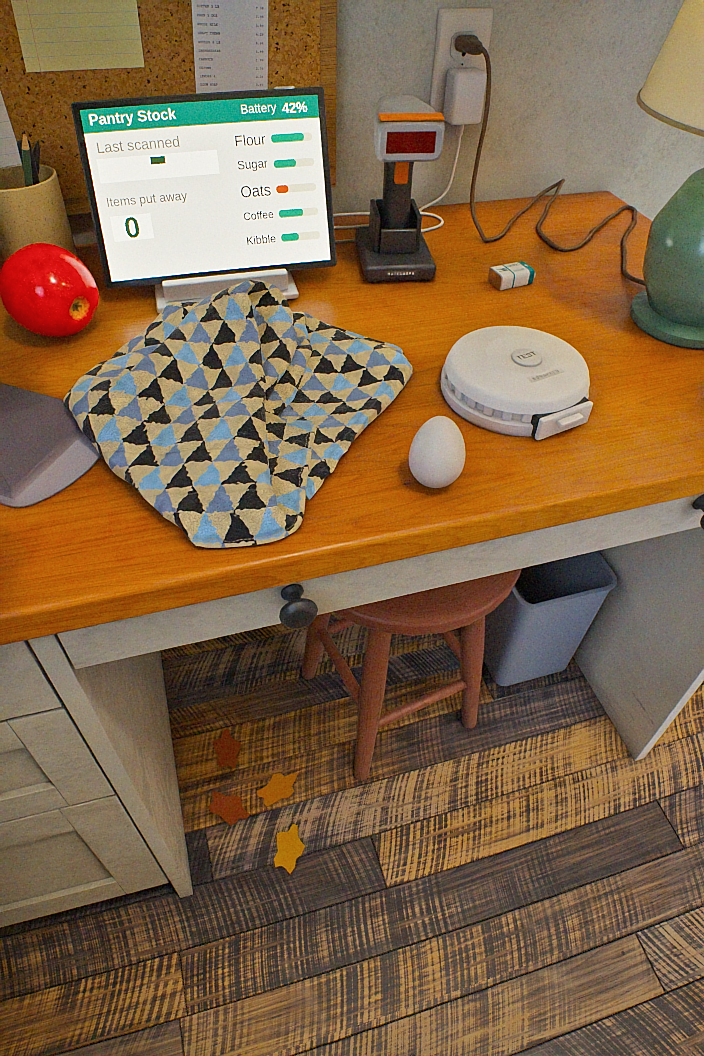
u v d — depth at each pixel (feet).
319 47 2.406
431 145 2.131
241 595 1.770
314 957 3.139
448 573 1.966
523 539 1.952
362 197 2.910
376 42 2.497
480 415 1.880
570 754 3.857
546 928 3.232
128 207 2.207
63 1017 2.943
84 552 1.569
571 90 2.822
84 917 3.235
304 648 4.332
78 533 1.610
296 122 2.215
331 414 1.901
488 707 4.060
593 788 3.719
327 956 3.142
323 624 3.695
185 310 2.079
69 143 2.398
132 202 2.204
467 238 2.774
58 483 1.715
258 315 1.995
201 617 1.788
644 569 3.415
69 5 2.111
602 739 3.922
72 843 2.595
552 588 4.268
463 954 3.153
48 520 1.638
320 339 2.105
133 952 3.136
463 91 2.594
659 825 3.577
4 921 2.916
